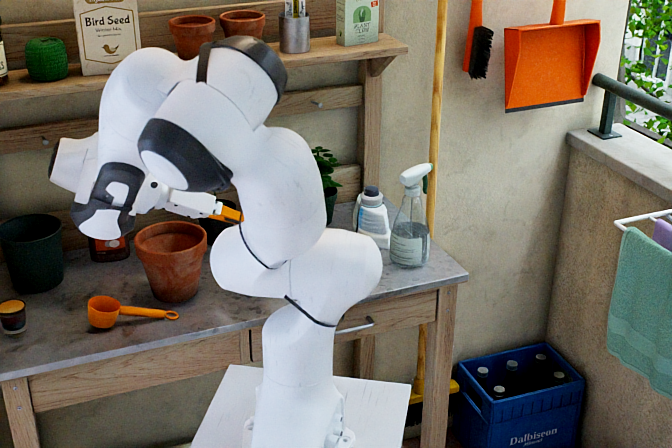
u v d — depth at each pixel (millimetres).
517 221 2477
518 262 2546
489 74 2230
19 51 1750
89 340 1651
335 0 1953
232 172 1073
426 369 2020
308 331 1336
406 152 2238
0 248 1896
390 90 2143
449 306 1915
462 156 2309
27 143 1833
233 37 1105
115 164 1223
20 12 1752
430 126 2231
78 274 1866
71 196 1956
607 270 2376
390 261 1915
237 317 1720
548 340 2706
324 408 1409
